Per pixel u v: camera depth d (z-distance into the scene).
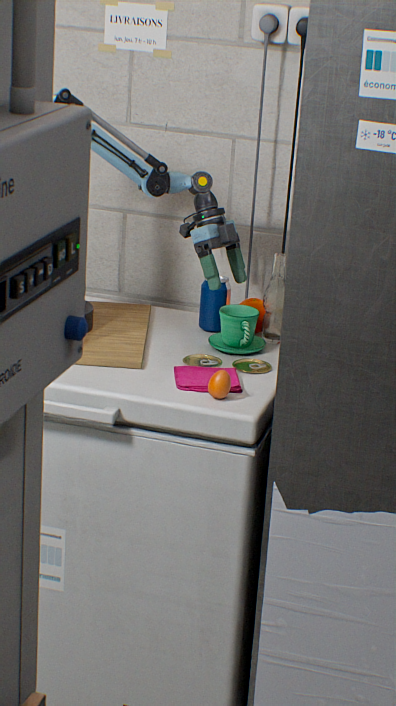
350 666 2.651
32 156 1.113
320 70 2.318
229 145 3.143
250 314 2.938
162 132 3.179
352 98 2.317
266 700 2.728
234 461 2.616
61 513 2.761
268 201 3.157
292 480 2.566
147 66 3.139
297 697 2.706
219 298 2.989
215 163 3.165
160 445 2.650
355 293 2.420
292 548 2.608
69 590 2.812
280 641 2.678
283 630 2.668
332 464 2.533
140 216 3.258
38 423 1.428
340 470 2.532
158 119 3.170
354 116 2.326
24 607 1.472
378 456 2.502
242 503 2.639
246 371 2.791
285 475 2.567
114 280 3.326
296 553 2.609
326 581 2.609
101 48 3.155
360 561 2.576
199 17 3.072
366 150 2.338
